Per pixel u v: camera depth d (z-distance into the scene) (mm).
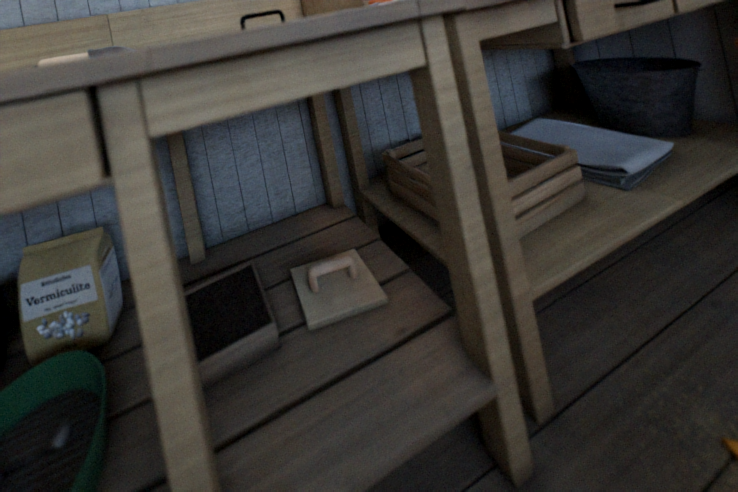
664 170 761
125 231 311
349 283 622
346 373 481
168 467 308
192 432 316
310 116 954
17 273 730
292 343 537
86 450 442
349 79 400
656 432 452
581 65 1116
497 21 520
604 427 467
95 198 786
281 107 941
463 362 460
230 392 480
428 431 393
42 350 587
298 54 382
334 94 981
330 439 403
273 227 874
